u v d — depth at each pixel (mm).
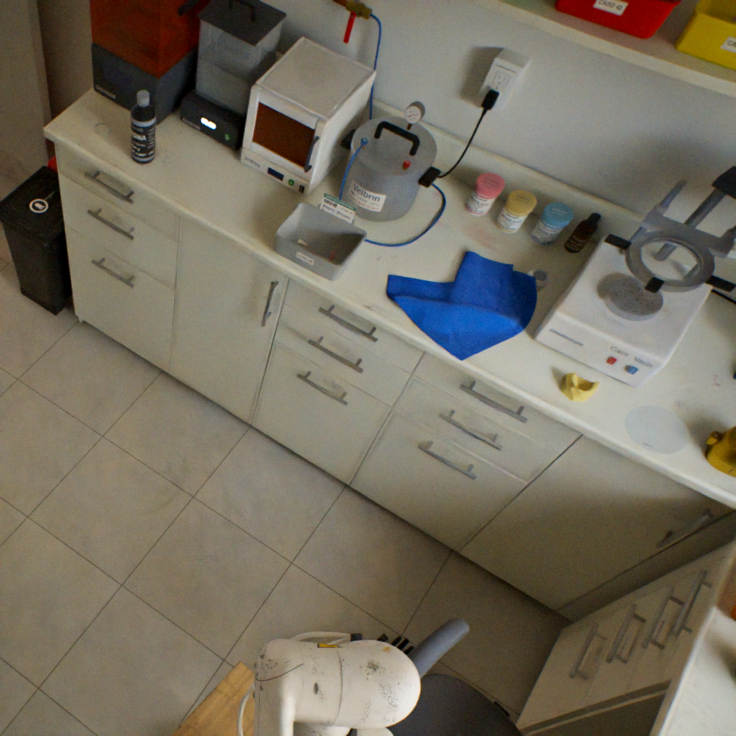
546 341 1774
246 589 2374
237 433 2652
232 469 2581
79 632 2286
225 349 2371
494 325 1805
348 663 784
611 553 1999
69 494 2508
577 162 1895
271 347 2229
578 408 1719
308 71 1898
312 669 774
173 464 2580
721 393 1750
